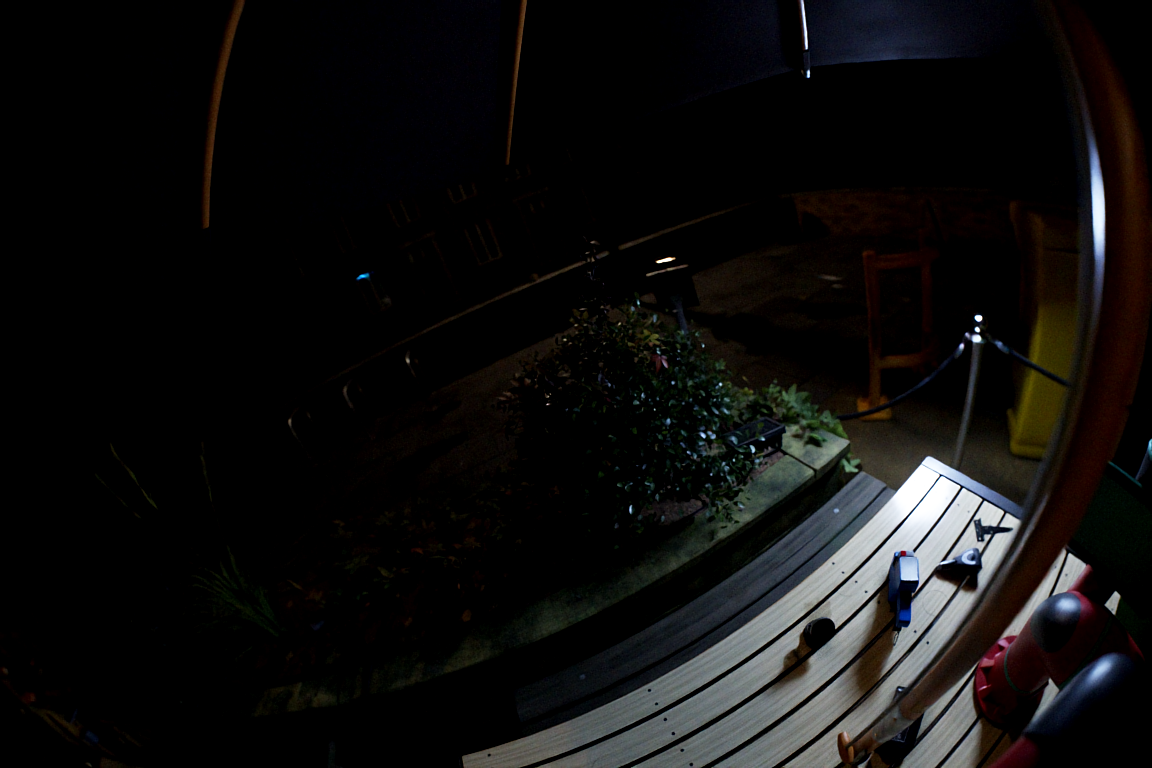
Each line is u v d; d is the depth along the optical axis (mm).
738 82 732
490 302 5935
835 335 3015
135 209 294
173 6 128
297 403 5548
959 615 449
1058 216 589
